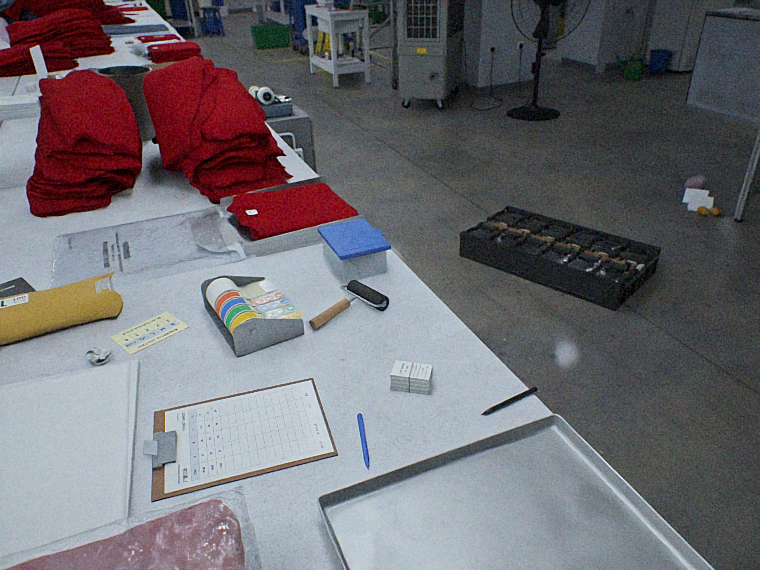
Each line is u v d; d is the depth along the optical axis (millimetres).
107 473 1064
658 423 2400
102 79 2327
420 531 951
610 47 7708
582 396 2547
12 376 1331
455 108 6588
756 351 2774
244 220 1902
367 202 4422
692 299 3161
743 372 2651
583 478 1031
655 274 3393
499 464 1062
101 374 1303
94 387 1267
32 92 3743
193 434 1151
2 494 1034
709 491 2115
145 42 5178
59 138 2059
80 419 1185
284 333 1392
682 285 3283
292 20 11768
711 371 2662
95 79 2319
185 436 1147
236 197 2045
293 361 1341
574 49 8041
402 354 1349
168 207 2123
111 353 1391
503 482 1028
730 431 2354
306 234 1828
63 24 4575
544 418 1122
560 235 3544
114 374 1302
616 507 979
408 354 1349
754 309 3064
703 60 5906
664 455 2258
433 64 6275
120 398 1234
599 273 3151
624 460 2243
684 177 4621
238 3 14688
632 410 2467
